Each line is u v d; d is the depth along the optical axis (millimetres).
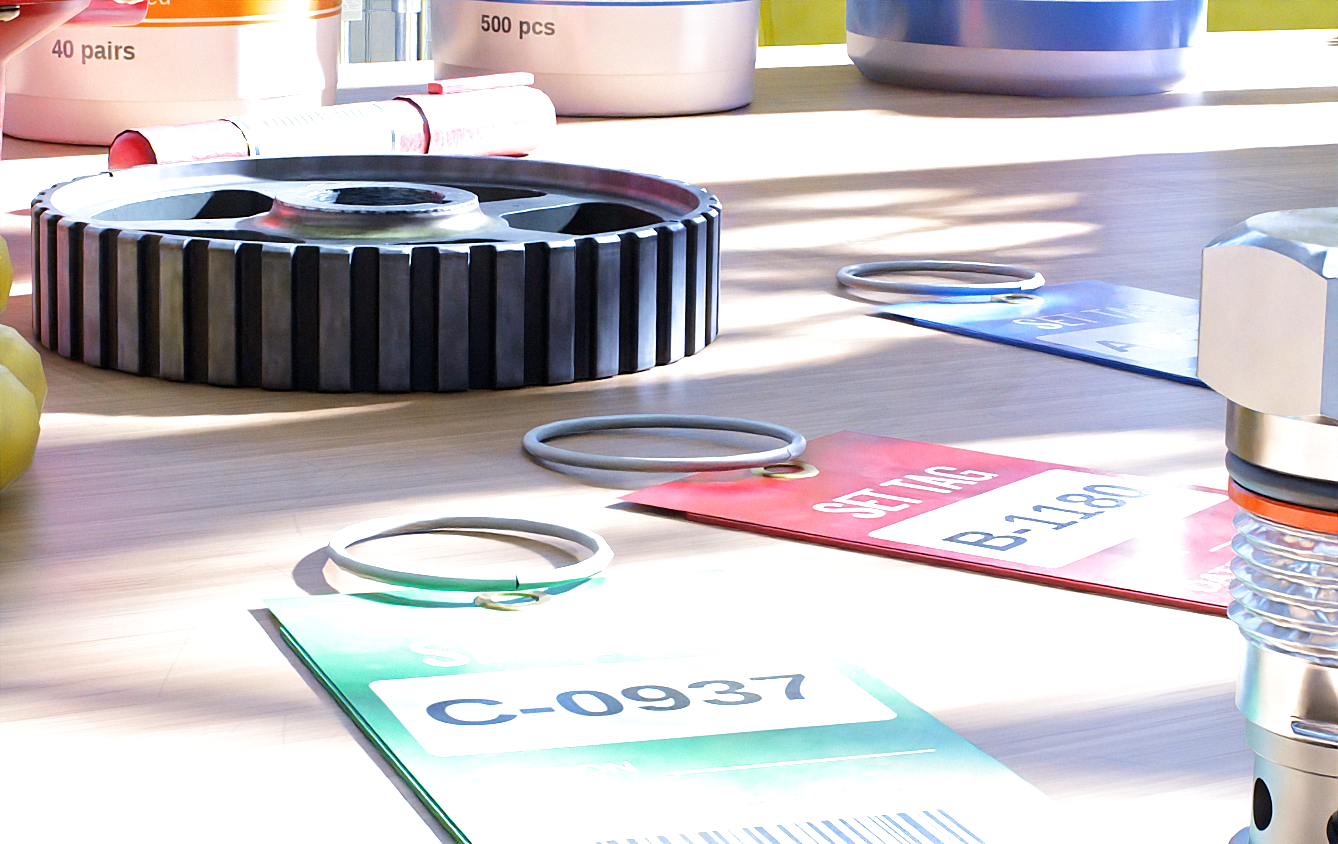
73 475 478
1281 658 285
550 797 336
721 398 540
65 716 363
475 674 379
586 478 482
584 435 511
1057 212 754
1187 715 371
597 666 383
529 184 642
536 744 353
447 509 462
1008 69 986
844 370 566
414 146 795
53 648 389
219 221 591
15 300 619
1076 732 364
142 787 339
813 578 428
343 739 357
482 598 410
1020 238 715
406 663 382
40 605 408
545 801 334
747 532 452
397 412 525
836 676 380
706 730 359
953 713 371
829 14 1780
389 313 536
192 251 541
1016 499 469
